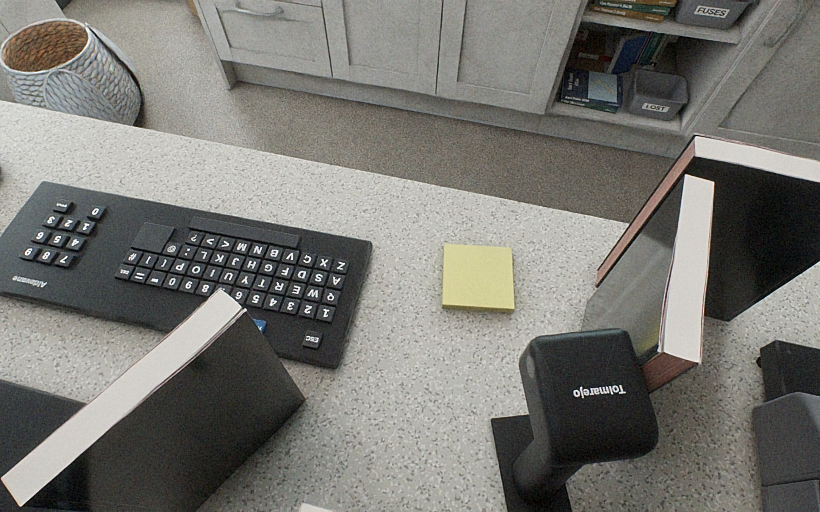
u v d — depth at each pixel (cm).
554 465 28.7
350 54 174.3
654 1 138.1
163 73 209.4
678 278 29.7
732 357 48.8
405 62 171.3
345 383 47.7
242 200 59.2
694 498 42.3
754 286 44.8
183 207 56.8
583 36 191.2
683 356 27.2
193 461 35.7
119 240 54.4
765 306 51.7
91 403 26.0
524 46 154.6
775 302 51.9
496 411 46.3
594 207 172.1
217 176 61.1
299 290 50.8
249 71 201.1
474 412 46.3
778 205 36.2
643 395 28.1
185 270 52.1
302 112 196.8
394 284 53.3
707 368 48.3
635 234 43.9
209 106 198.9
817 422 37.8
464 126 192.4
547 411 28.0
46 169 61.8
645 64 184.9
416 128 191.9
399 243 56.0
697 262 30.3
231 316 28.6
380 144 187.7
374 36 165.4
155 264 52.8
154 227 54.9
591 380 28.5
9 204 59.0
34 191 58.1
